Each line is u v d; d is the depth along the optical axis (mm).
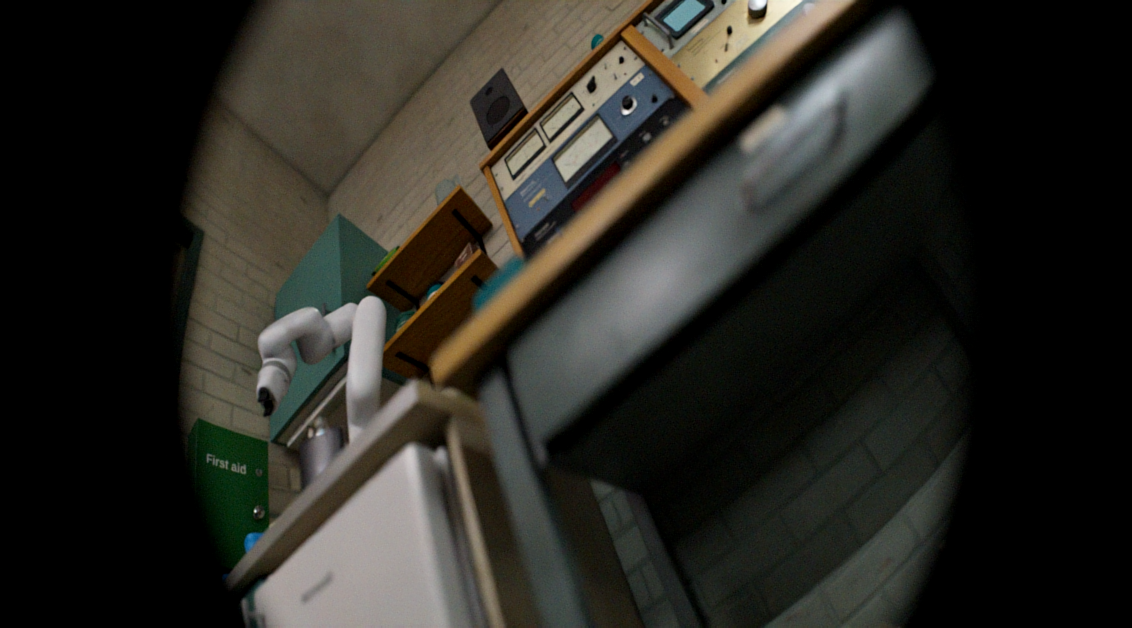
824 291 509
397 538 440
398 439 526
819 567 700
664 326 369
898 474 683
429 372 1340
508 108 1226
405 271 1375
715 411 631
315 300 1297
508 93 1255
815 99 371
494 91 1298
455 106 1853
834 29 370
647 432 513
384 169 1986
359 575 448
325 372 1127
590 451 449
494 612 429
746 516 792
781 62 369
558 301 435
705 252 374
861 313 807
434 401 525
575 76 1010
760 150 381
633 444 518
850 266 501
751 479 814
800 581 708
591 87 974
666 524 861
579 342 405
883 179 366
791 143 335
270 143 1860
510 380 463
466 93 1852
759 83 374
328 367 1128
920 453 673
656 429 525
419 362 1289
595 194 870
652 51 912
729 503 816
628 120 892
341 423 1293
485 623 434
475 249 1272
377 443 508
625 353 378
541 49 1680
